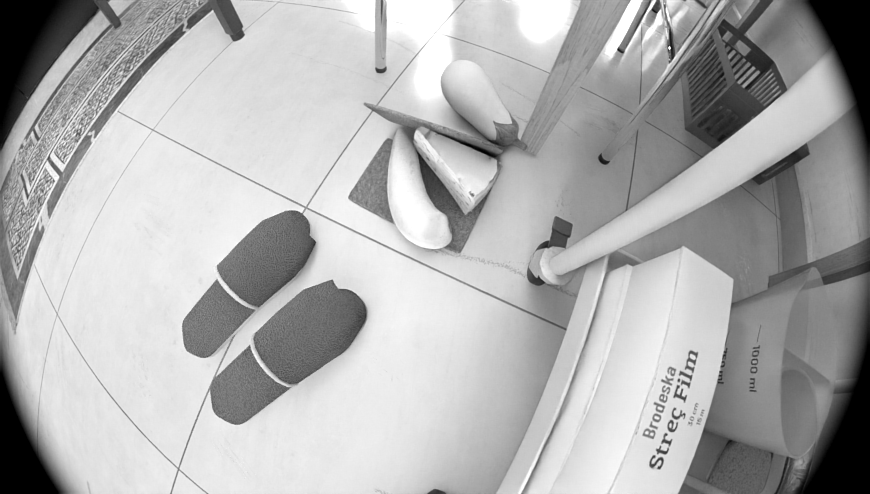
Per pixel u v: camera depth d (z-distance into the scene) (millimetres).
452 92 410
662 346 149
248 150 438
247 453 303
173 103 476
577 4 610
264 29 543
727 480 178
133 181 419
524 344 361
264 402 315
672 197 133
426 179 423
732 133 421
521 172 436
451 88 407
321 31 534
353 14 554
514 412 334
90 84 519
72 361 307
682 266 148
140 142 447
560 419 196
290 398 331
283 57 509
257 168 428
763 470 174
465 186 359
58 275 353
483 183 363
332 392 336
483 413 334
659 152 465
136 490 256
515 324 368
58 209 397
